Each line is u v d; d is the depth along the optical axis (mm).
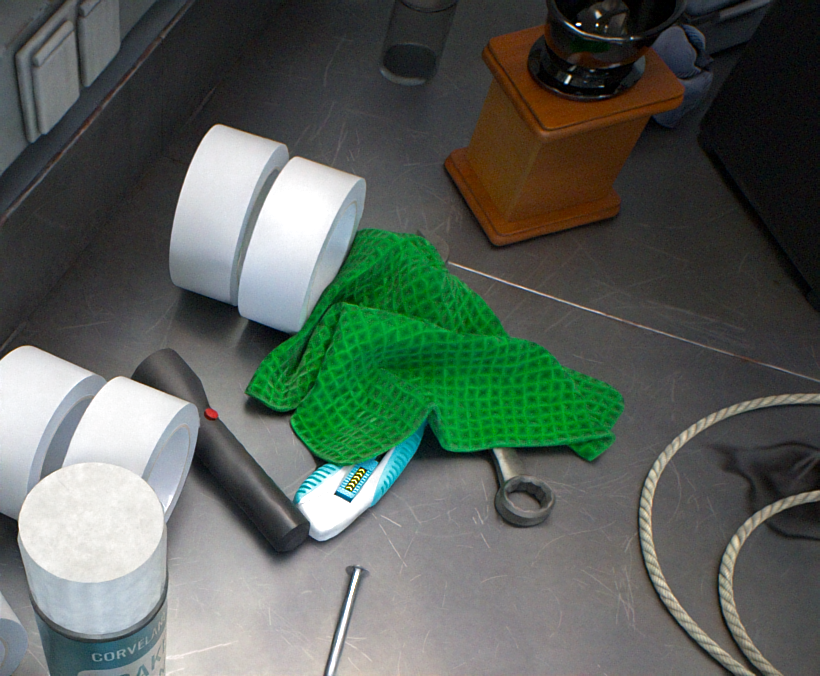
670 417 668
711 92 823
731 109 756
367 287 679
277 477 643
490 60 700
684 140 797
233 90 831
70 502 379
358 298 683
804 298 717
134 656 431
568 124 662
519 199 722
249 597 598
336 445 641
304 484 619
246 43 851
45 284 711
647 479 637
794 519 628
